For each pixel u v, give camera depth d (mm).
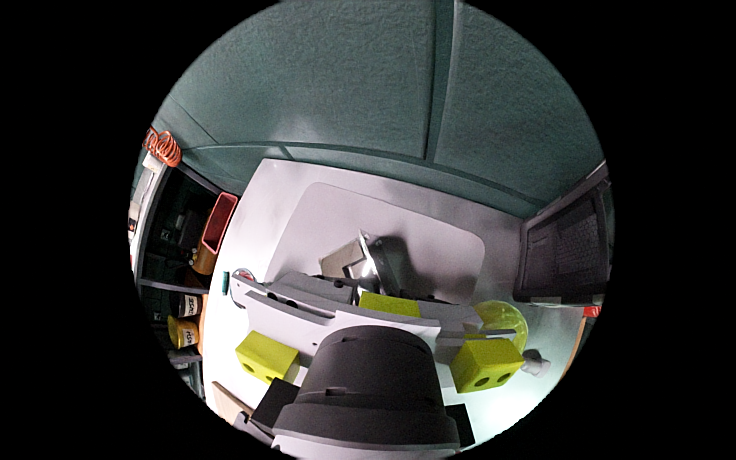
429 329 65
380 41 74
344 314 67
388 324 66
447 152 159
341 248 185
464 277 183
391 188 234
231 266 236
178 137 291
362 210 225
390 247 206
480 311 127
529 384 113
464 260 188
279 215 248
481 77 74
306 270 212
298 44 80
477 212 207
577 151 69
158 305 698
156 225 725
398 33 65
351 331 64
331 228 224
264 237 241
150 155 364
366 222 219
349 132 180
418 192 226
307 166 268
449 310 99
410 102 120
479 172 165
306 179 260
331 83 119
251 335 70
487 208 206
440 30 55
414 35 63
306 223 231
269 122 191
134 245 364
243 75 110
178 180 878
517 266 177
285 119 180
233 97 144
